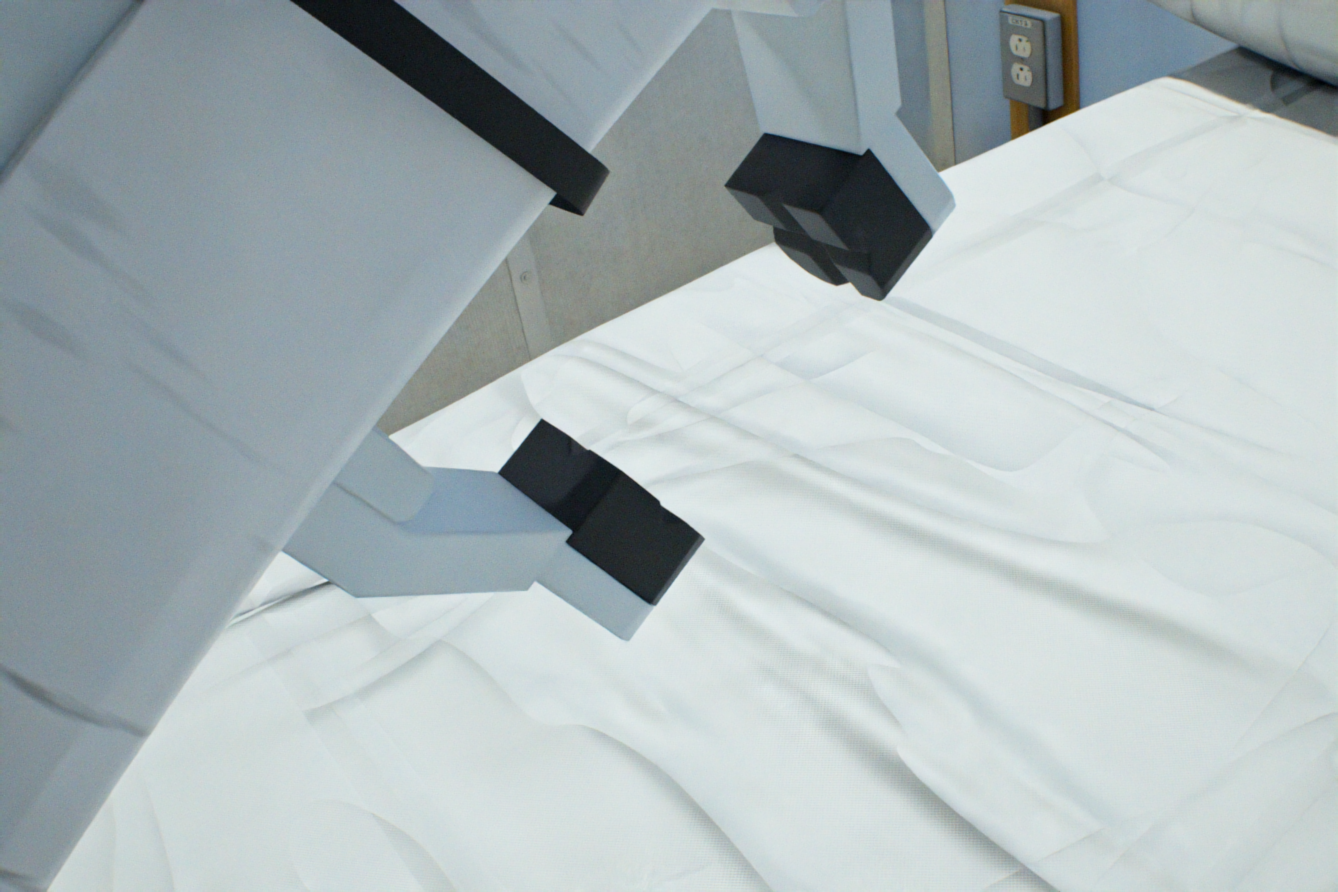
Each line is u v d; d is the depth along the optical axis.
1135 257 0.482
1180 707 0.297
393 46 0.090
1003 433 0.400
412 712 0.334
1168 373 0.414
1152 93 0.613
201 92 0.089
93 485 0.093
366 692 0.343
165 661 0.102
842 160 0.139
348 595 0.379
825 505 0.383
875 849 0.278
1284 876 0.251
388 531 0.119
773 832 0.286
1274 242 0.479
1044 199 0.532
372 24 0.088
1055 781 0.285
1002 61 1.564
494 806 0.304
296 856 0.296
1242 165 0.541
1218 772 0.278
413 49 0.091
